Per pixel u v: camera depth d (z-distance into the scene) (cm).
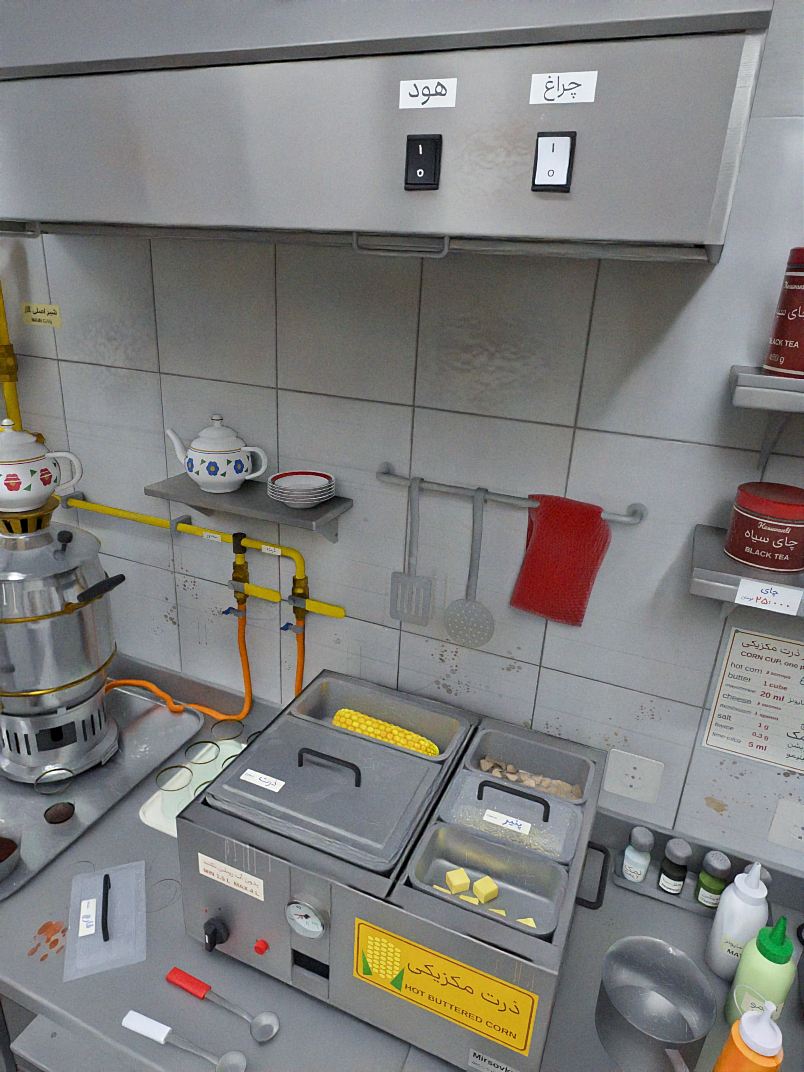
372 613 124.6
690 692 105.4
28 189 61.6
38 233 86.6
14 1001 94.3
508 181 45.6
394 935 80.1
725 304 87.4
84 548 118.0
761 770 104.8
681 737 108.4
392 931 80.0
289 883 84.8
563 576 100.9
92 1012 89.0
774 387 69.9
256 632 137.5
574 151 43.4
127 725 142.5
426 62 45.3
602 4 41.0
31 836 114.5
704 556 85.6
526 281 96.1
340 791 92.6
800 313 74.0
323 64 48.0
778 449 90.1
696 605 100.9
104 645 123.7
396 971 81.9
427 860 88.7
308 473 118.3
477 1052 80.8
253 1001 91.3
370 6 47.6
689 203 42.0
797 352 75.0
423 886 81.0
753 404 71.2
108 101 55.6
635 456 97.6
